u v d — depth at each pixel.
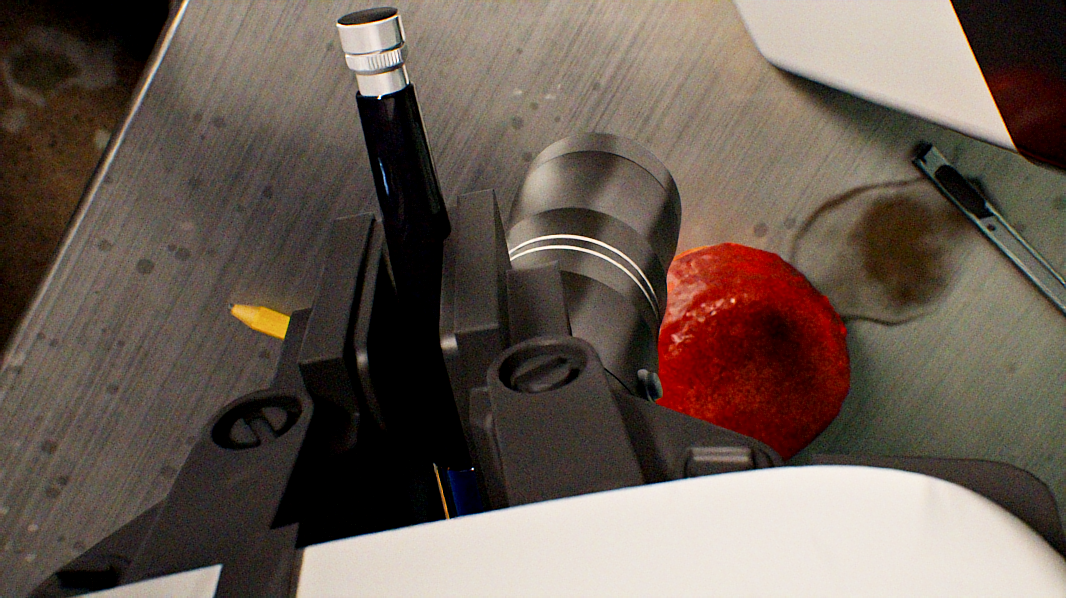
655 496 0.083
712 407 0.450
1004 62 0.250
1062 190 0.508
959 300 0.519
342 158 0.459
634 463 0.097
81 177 1.309
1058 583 0.070
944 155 0.495
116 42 1.268
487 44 0.452
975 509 0.076
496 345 0.119
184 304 0.470
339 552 0.084
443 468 0.156
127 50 1.272
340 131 0.455
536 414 0.106
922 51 0.291
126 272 0.462
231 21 0.436
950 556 0.072
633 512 0.081
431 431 0.154
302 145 0.455
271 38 0.440
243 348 0.479
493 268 0.129
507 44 0.453
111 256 0.459
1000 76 0.256
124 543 0.111
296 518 0.106
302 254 0.470
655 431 0.109
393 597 0.077
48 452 0.482
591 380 0.110
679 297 0.454
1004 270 0.517
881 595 0.070
